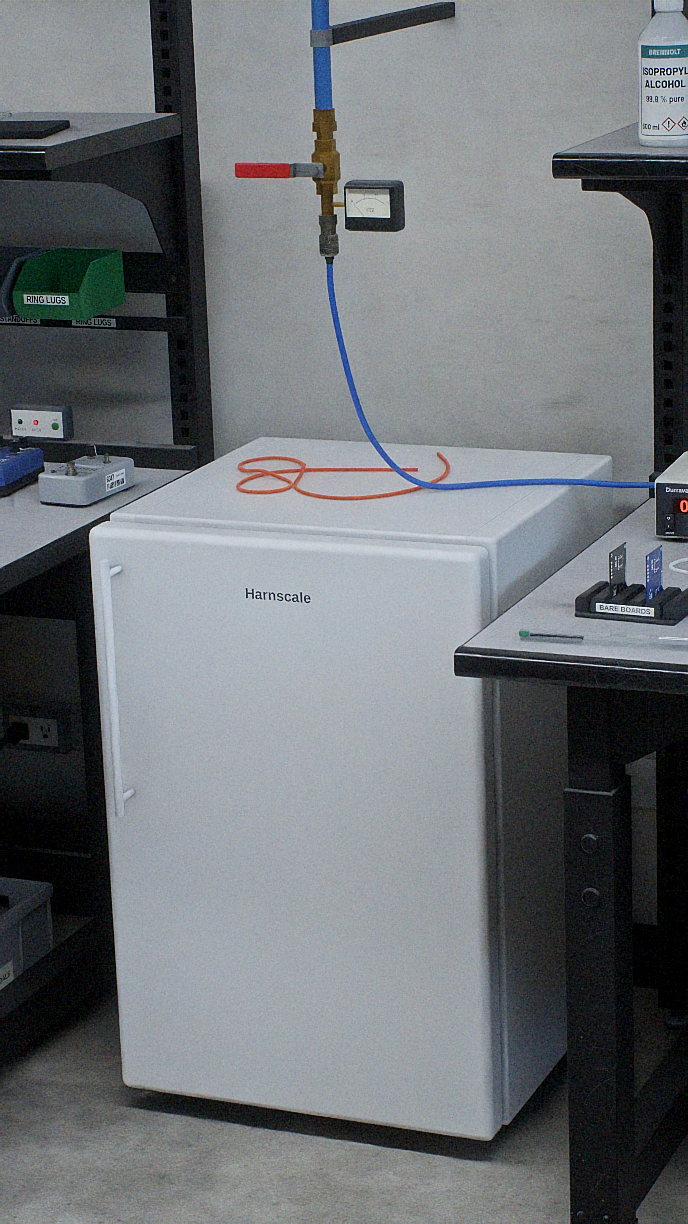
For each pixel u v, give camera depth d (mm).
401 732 3559
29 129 3759
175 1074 3828
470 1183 3654
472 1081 3653
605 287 3966
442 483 3804
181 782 3703
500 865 3628
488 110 3964
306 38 4040
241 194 4142
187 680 3658
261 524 3631
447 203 4023
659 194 3717
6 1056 3945
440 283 4059
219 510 3704
